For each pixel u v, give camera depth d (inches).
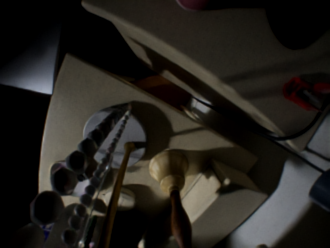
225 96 10.69
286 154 10.01
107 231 3.49
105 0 4.20
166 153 10.00
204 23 4.96
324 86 4.75
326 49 5.76
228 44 5.33
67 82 7.84
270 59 5.70
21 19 10.50
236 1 4.68
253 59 5.64
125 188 10.81
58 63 13.38
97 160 9.17
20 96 32.42
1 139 34.42
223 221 9.10
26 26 10.73
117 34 31.66
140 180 10.93
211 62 5.53
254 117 11.15
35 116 35.35
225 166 10.67
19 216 22.24
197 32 5.07
